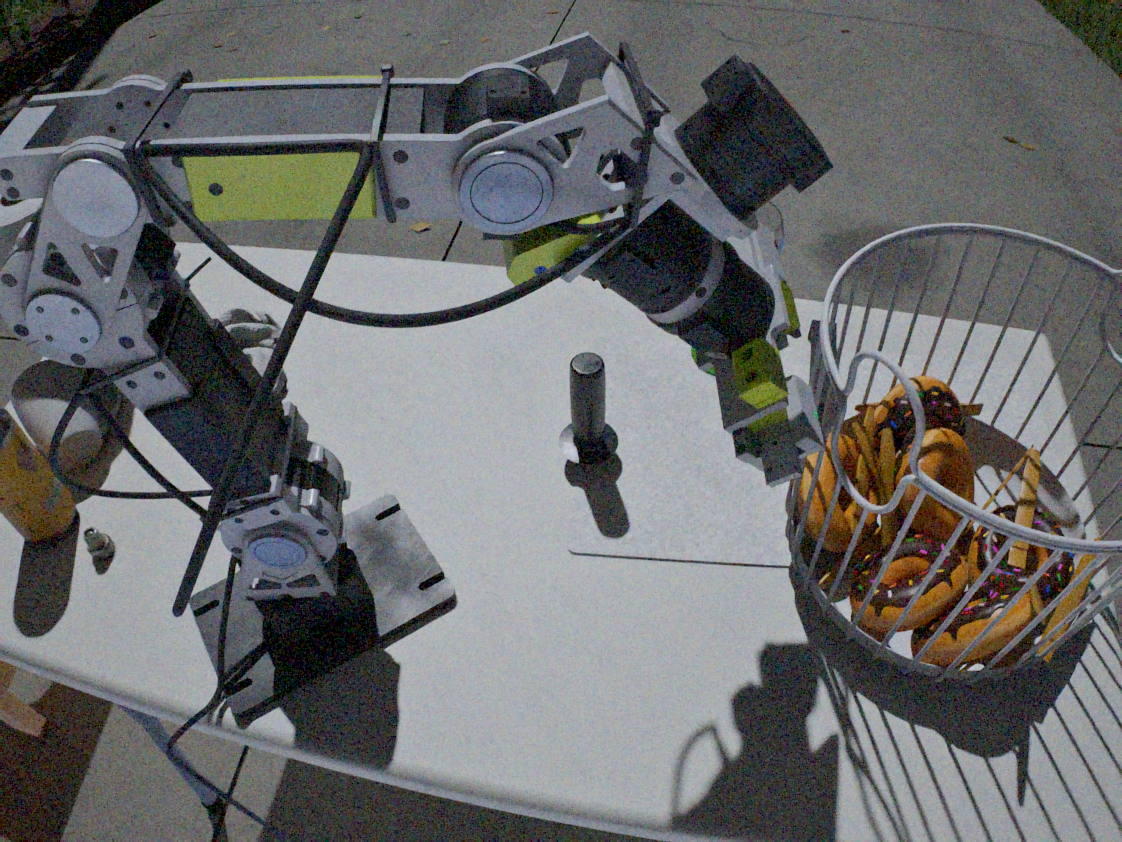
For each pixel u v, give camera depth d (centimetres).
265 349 84.5
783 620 64.2
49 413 73.8
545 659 63.0
